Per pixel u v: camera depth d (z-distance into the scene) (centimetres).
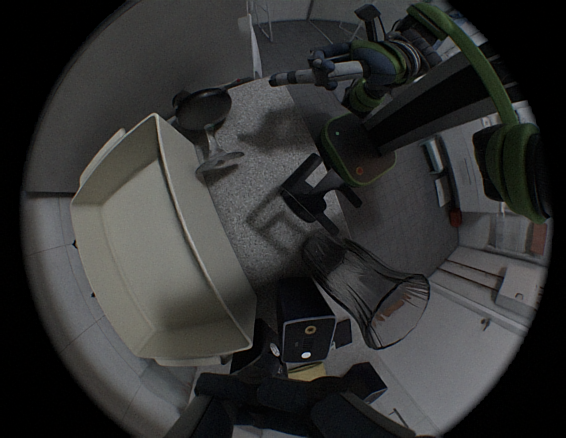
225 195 26.9
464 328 59.5
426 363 60.7
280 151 27.4
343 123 93.1
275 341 26.1
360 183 96.5
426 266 138.4
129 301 21.0
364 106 35.7
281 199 28.0
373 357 33.4
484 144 8.7
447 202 138.0
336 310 30.4
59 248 10.5
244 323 17.3
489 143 7.0
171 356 15.3
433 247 138.1
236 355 20.5
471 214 115.8
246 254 27.9
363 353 32.6
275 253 28.4
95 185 15.0
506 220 60.0
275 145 27.3
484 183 11.2
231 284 19.7
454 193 137.0
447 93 30.3
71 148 9.1
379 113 74.4
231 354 28.2
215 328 21.9
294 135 27.5
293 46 109.4
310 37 109.9
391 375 67.1
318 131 117.5
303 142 27.7
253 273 28.2
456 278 107.8
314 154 16.8
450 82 25.4
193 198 18.8
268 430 32.8
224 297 16.1
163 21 5.1
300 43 109.7
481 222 100.9
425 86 38.0
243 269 28.0
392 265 131.7
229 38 13.8
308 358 17.1
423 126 53.3
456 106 30.2
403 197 128.9
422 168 130.5
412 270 135.7
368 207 125.3
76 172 14.3
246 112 26.3
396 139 75.2
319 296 21.8
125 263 22.3
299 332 16.6
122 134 12.9
